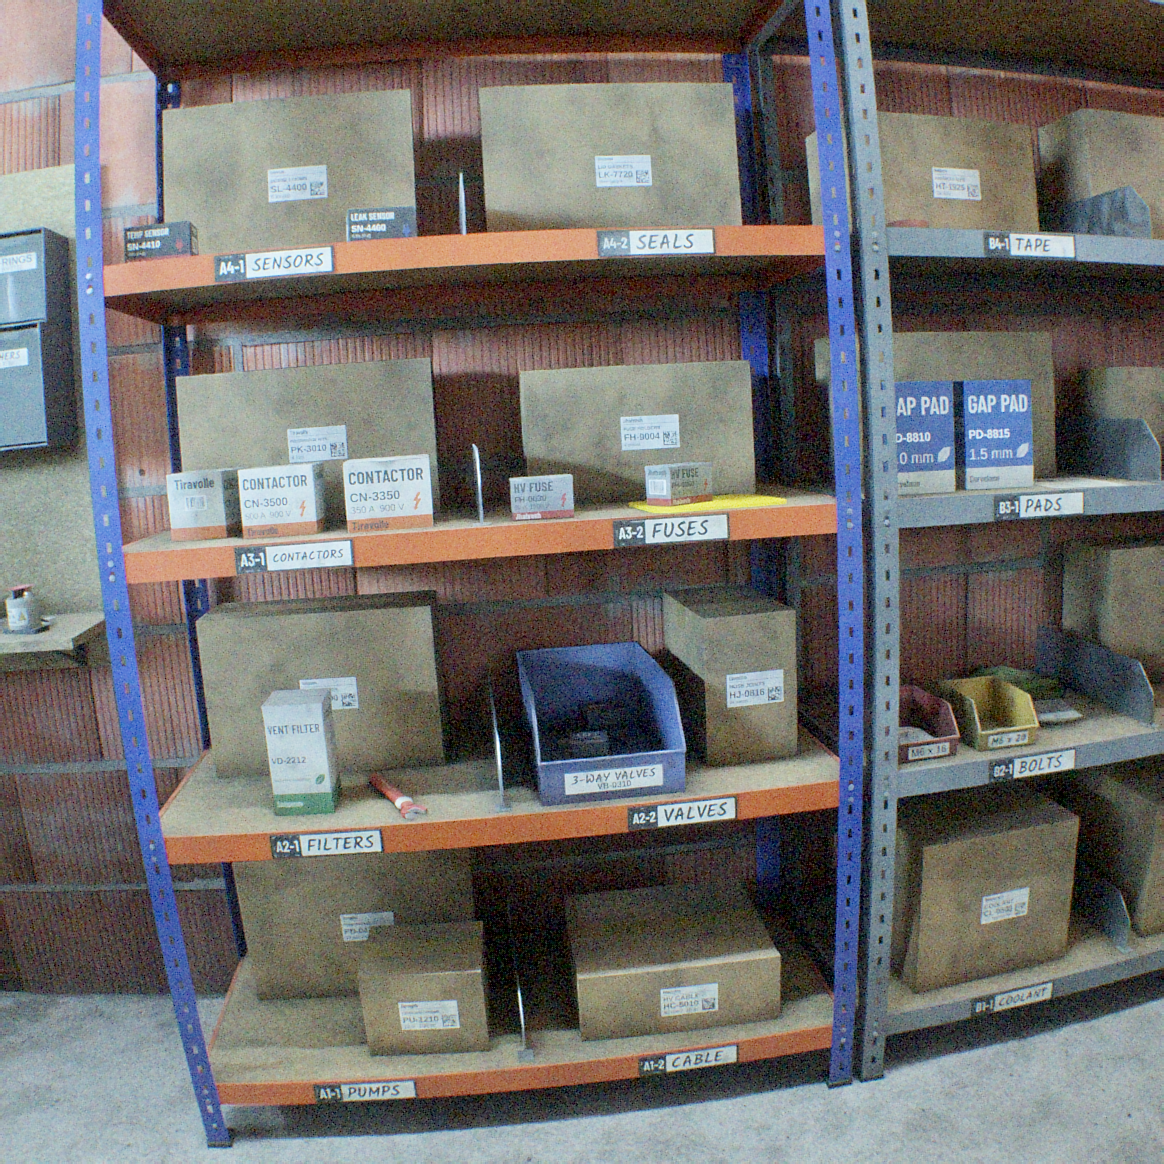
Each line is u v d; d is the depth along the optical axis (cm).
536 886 194.8
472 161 175.8
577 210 163.1
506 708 189.5
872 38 173.9
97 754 181.5
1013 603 199.0
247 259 128.1
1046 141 178.6
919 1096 149.7
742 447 163.1
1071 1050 154.9
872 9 159.2
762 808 146.7
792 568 189.0
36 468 171.3
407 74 172.2
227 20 147.7
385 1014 150.9
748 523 140.8
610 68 176.2
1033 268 175.4
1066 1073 148.9
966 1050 160.3
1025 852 159.1
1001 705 166.0
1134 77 184.2
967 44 174.8
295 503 139.4
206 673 160.0
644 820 144.5
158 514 177.6
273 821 143.1
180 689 181.9
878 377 140.1
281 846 138.9
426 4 151.5
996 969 161.6
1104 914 169.9
